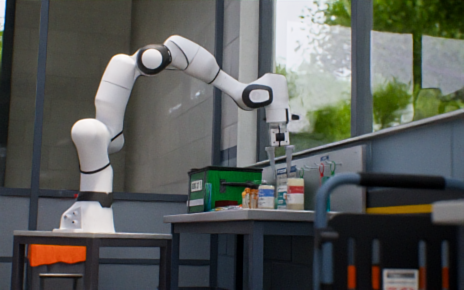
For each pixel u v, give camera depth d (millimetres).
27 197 3763
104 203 2566
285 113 2706
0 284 3679
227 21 4092
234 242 3423
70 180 7065
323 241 1504
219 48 4133
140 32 6818
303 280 2866
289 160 2747
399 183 1602
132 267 3873
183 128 4944
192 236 3983
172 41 2622
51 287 3432
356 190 2386
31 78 7070
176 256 3308
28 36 7107
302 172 2825
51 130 7068
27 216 3753
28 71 7070
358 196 2370
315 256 1547
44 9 3881
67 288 3454
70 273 3464
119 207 3890
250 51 3860
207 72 2661
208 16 4489
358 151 2389
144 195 3919
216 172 2969
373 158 2384
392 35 13465
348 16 12978
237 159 3772
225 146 3982
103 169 2576
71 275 3407
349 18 13410
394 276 1592
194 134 4647
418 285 1604
